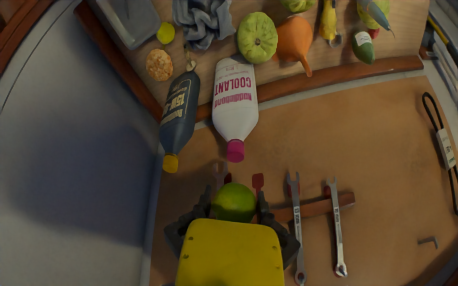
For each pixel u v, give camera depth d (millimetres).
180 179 503
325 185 333
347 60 415
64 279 204
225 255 131
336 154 347
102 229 349
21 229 129
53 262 190
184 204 461
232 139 349
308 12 339
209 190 229
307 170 365
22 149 159
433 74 246
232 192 224
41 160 208
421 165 215
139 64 463
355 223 271
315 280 265
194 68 451
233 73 415
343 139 351
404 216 211
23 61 149
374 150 303
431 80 250
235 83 397
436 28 177
